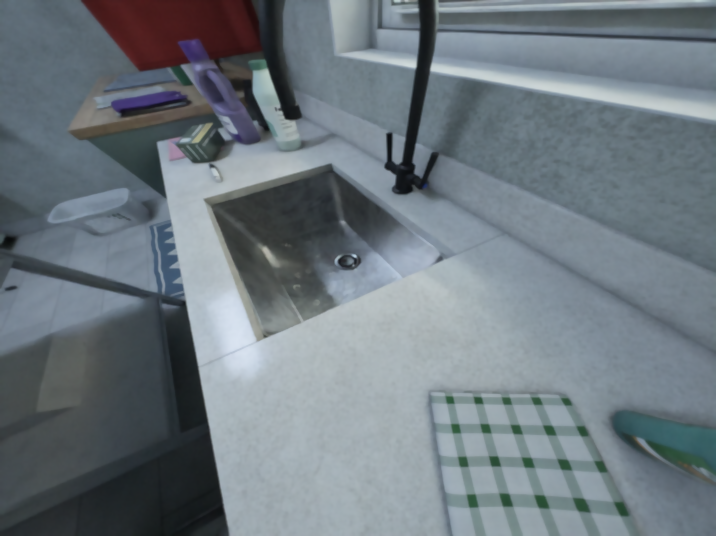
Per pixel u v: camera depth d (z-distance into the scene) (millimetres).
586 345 280
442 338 297
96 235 1840
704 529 183
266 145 746
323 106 712
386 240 626
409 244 520
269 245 820
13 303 1438
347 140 715
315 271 728
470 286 345
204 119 843
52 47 1221
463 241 407
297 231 829
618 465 210
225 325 331
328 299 656
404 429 238
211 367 293
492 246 395
